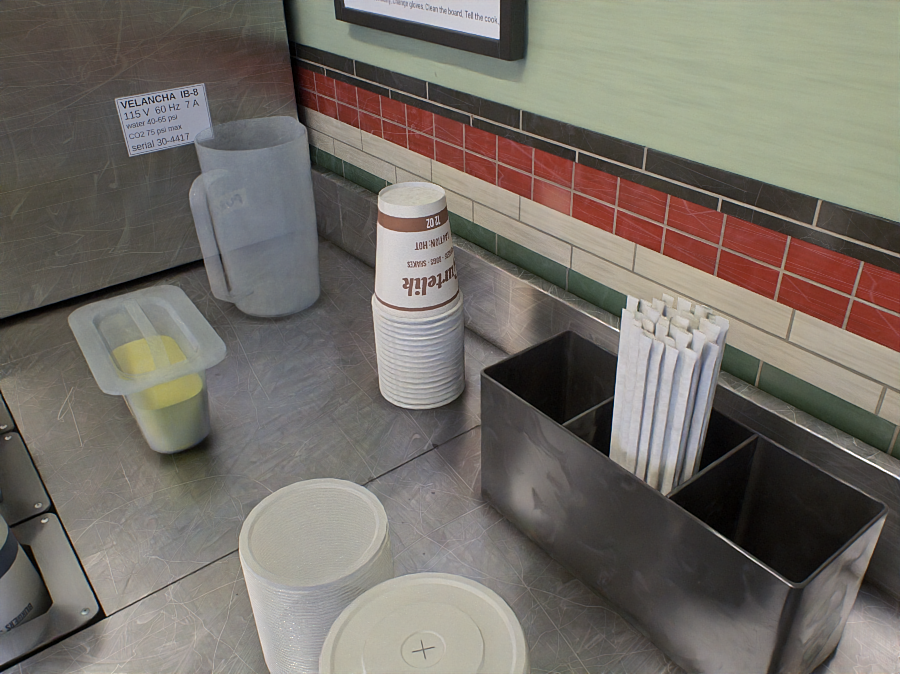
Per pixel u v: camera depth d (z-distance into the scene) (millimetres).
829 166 513
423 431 733
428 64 824
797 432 573
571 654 524
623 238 682
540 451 557
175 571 594
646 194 643
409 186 716
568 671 513
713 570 453
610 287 716
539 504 583
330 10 944
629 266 687
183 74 940
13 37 817
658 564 493
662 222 640
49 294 948
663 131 610
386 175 969
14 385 816
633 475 484
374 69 906
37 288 937
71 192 916
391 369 750
